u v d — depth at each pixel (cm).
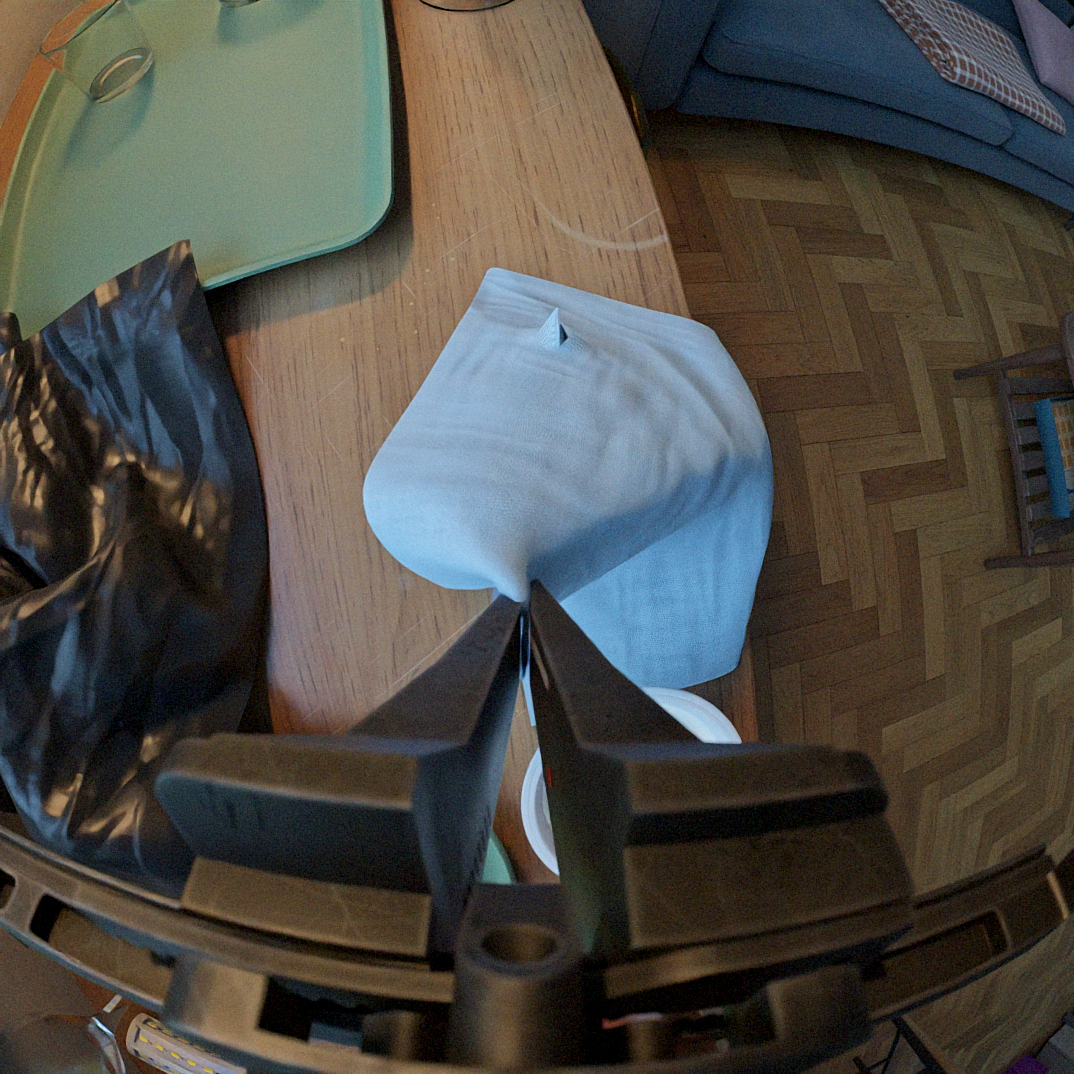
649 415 16.9
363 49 21.5
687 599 22.3
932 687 107.3
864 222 107.2
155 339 19.4
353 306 21.9
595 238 22.5
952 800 108.0
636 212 22.6
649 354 20.0
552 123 22.4
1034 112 61.8
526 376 16.9
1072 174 72.3
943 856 108.1
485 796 8.9
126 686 16.8
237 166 21.2
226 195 21.2
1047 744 110.5
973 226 109.8
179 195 21.0
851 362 106.3
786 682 105.1
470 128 22.2
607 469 14.5
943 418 107.8
